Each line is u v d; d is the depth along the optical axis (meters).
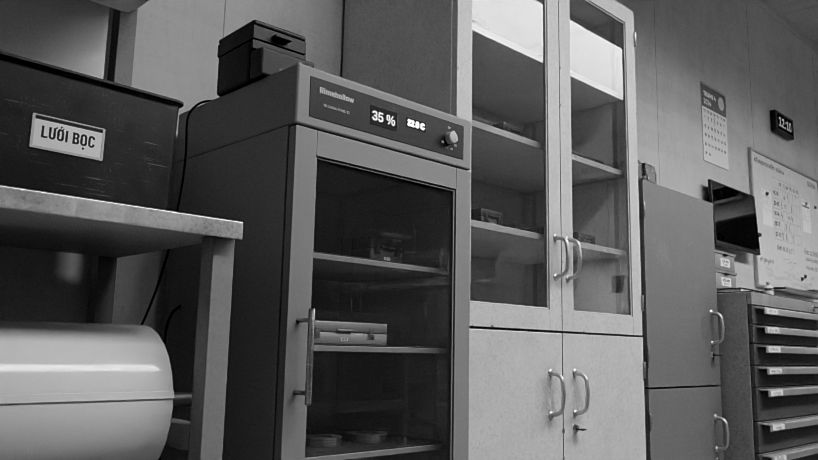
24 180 1.077
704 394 2.599
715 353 2.692
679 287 2.548
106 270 1.580
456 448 1.619
